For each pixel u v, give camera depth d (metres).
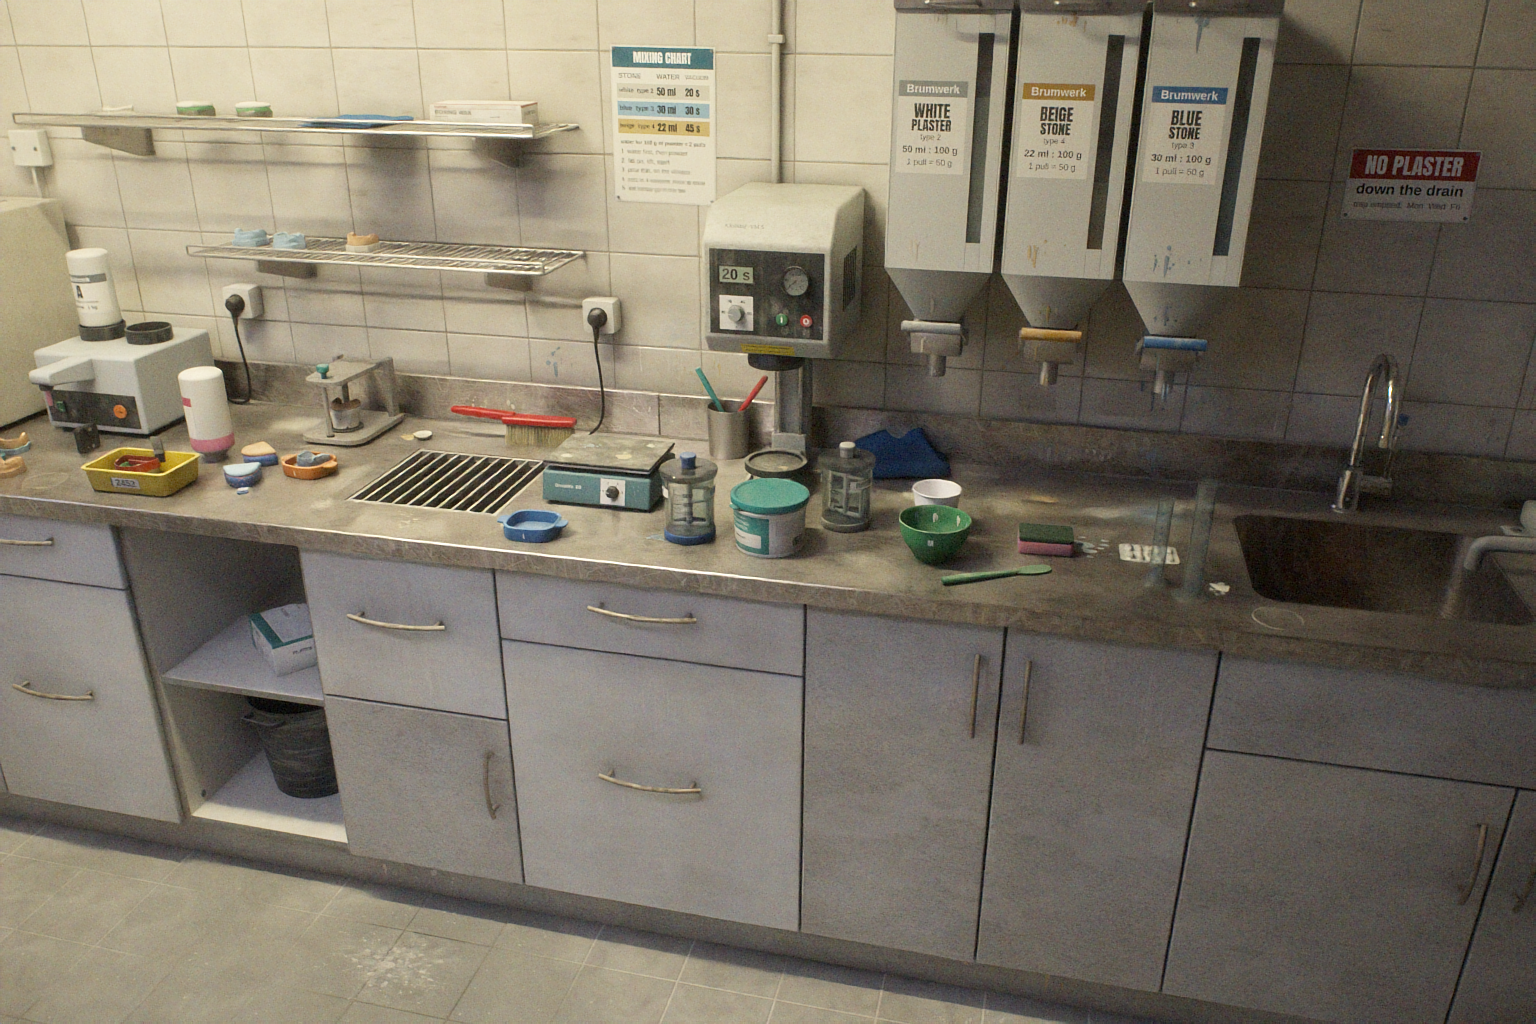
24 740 2.674
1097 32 1.924
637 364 2.653
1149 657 1.965
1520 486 2.306
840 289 2.225
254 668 2.562
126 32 2.627
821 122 2.361
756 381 2.604
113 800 2.681
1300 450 2.378
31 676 2.589
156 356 2.660
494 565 2.164
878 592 2.003
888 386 2.539
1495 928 2.010
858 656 2.091
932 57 1.996
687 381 2.641
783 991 2.387
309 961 2.452
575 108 2.463
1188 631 1.905
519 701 2.302
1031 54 1.959
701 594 2.116
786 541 2.109
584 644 2.216
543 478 2.325
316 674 2.541
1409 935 2.053
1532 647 1.837
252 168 2.684
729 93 2.381
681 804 2.308
